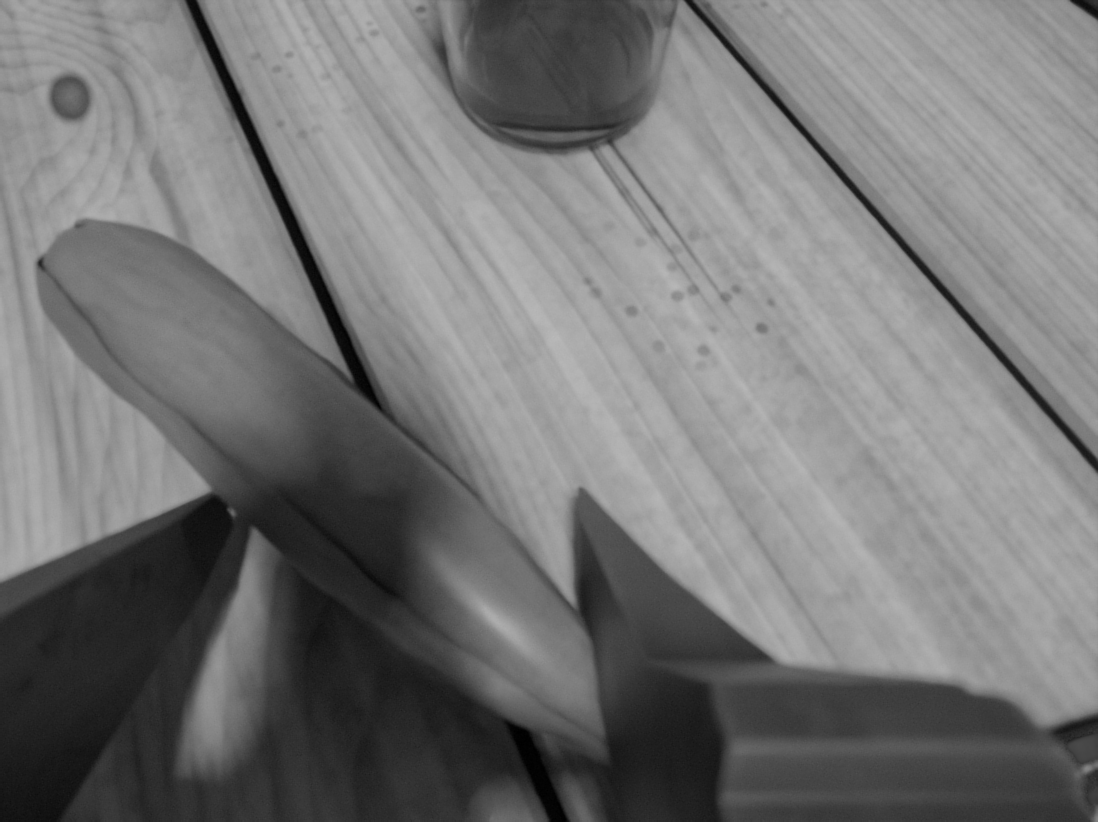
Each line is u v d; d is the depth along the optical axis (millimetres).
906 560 135
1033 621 131
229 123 179
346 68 189
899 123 184
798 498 140
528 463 143
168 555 107
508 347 154
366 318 156
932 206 173
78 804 116
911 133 183
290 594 130
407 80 187
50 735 86
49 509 137
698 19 199
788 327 157
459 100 184
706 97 186
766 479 142
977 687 126
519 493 140
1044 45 197
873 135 182
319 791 117
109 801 116
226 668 125
